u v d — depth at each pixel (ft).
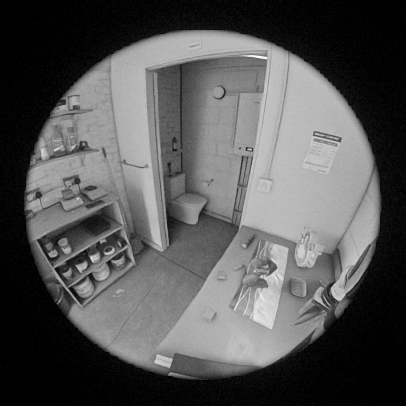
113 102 4.633
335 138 2.311
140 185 5.622
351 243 2.403
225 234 8.015
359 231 2.234
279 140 2.813
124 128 4.849
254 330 1.780
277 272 2.590
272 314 1.956
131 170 5.544
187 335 1.719
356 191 2.432
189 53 2.890
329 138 2.363
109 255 4.907
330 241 3.022
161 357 1.404
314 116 2.353
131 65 3.705
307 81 2.164
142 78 3.723
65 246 3.594
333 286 1.091
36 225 3.094
